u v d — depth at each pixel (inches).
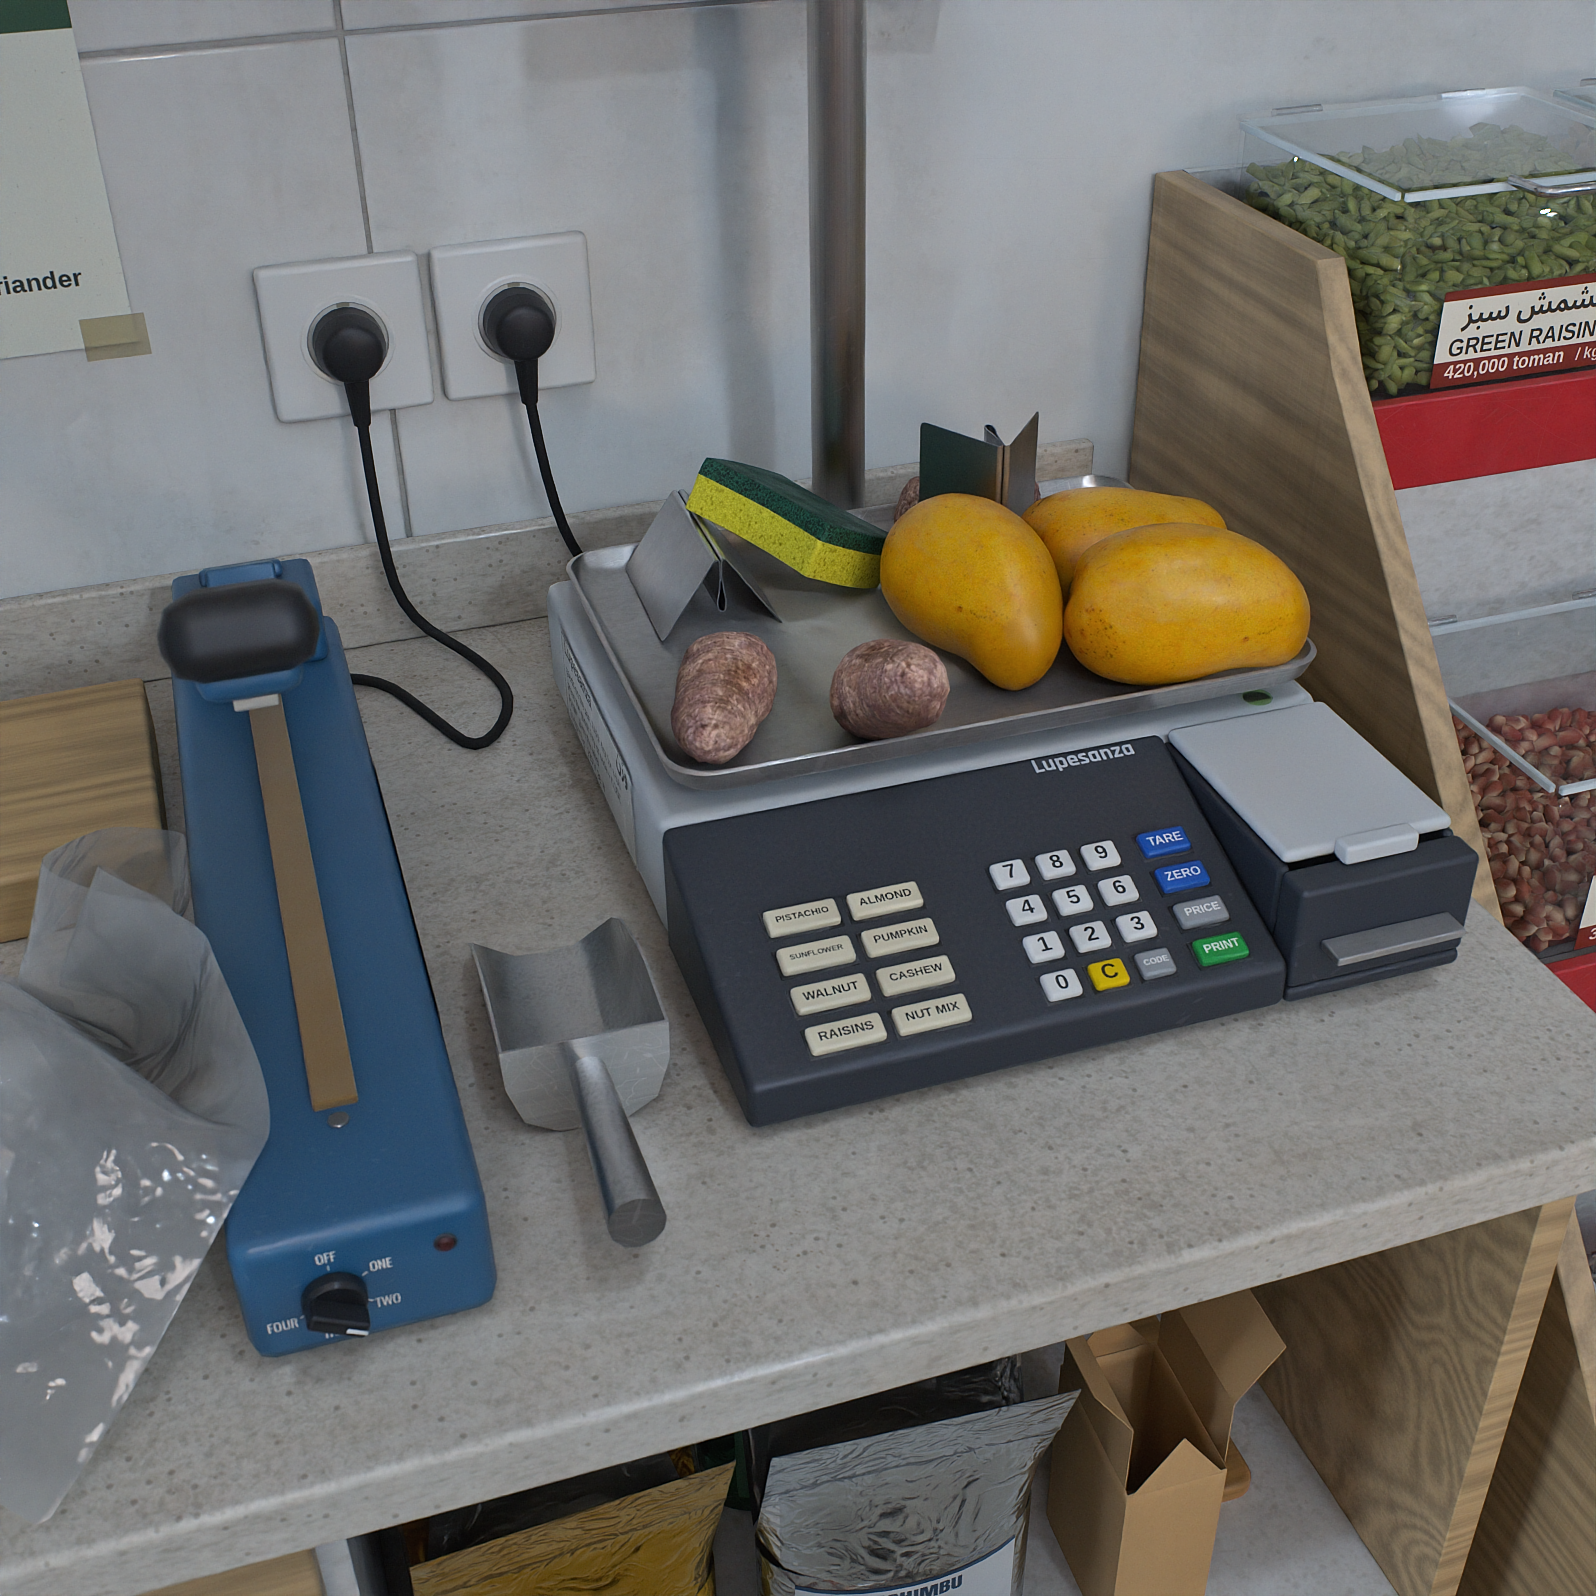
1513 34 44.06
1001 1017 29.43
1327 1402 40.79
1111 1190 28.01
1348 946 30.29
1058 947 30.17
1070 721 32.49
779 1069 28.50
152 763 36.01
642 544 37.43
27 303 36.79
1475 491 40.15
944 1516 34.66
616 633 35.57
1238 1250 27.20
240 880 30.80
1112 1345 38.48
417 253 38.78
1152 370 44.71
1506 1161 28.37
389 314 38.78
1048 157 42.04
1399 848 30.48
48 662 40.28
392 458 40.94
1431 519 40.17
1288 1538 40.42
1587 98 45.61
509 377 40.29
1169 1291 27.19
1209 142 43.08
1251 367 40.38
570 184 39.03
